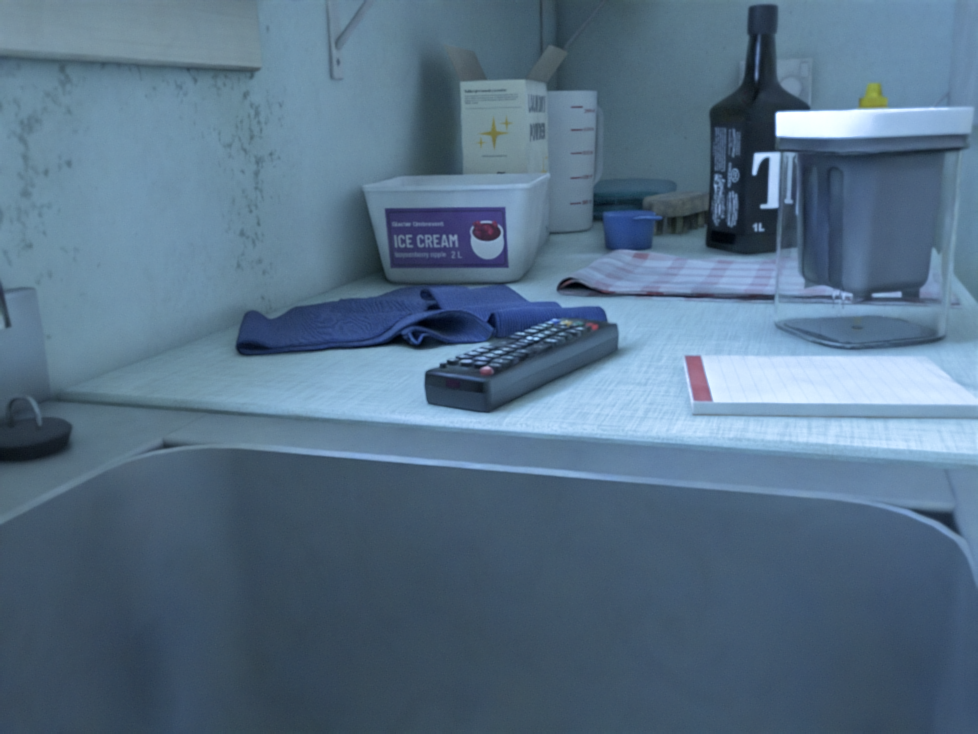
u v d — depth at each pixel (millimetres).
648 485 439
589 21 1624
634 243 1160
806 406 518
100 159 650
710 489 430
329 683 515
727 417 523
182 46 702
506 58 1474
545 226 1245
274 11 847
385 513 484
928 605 389
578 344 623
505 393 552
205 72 757
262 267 848
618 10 1703
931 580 387
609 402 556
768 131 1066
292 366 661
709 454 468
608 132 1758
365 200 1036
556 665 471
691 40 1678
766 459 459
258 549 512
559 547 458
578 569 458
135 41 654
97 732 472
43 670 439
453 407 553
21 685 427
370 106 1037
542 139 1208
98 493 472
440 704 496
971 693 328
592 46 1731
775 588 430
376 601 496
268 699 530
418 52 1153
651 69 1709
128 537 490
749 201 1080
